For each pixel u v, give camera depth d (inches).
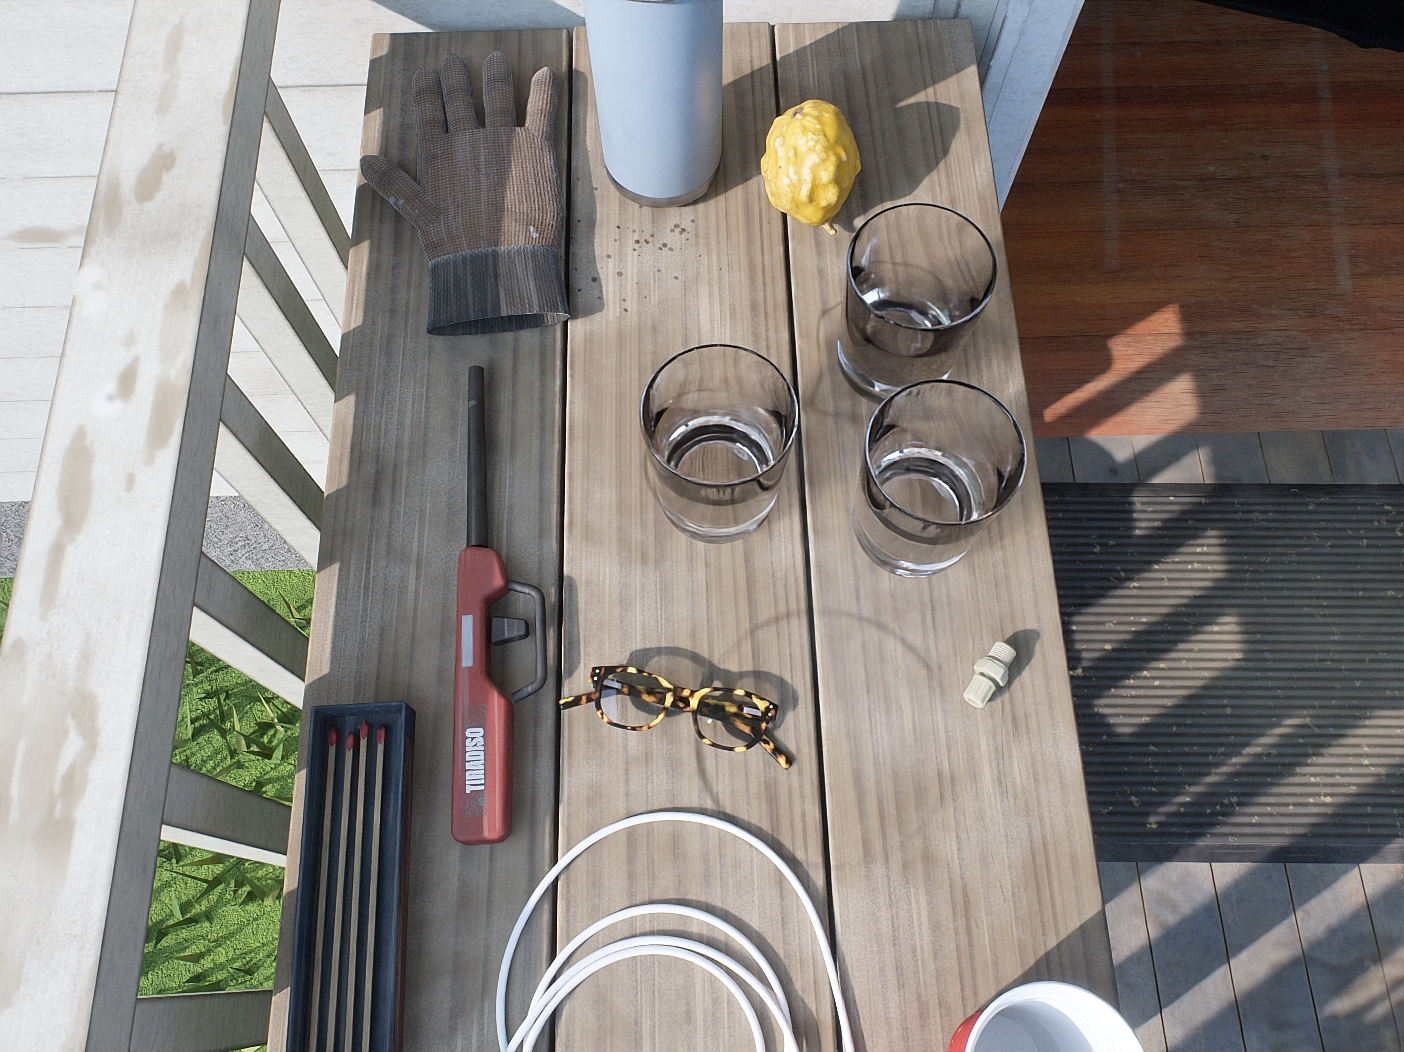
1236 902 52.61
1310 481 60.46
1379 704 55.76
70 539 21.60
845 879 23.76
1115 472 60.67
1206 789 54.28
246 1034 26.60
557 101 30.82
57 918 19.08
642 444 27.51
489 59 30.92
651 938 23.16
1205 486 60.27
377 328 28.74
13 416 55.30
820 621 25.84
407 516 26.84
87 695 20.49
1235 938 52.03
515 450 27.46
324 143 37.58
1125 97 70.05
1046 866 23.84
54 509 21.83
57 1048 18.34
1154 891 52.80
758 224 29.86
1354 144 68.64
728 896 23.64
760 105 31.32
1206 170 67.98
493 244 28.53
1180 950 51.85
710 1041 22.63
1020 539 26.55
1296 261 65.57
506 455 27.41
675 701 24.87
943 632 25.73
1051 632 25.72
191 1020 23.78
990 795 24.38
